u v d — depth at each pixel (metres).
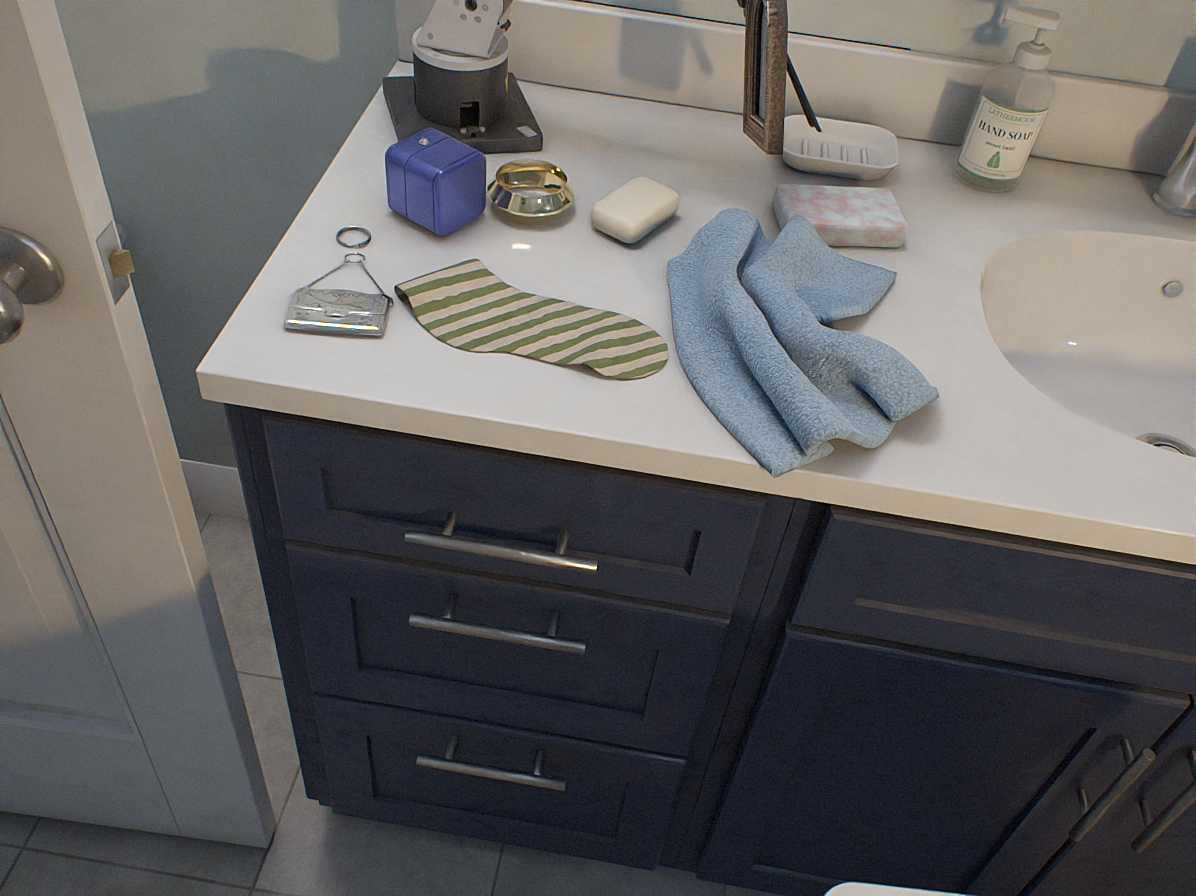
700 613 0.941
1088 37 1.076
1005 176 1.076
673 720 1.057
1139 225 1.069
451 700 1.091
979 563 0.835
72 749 1.252
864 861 1.215
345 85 1.229
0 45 0.631
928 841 1.162
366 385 0.795
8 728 1.232
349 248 0.919
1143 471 0.806
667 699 1.032
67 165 0.684
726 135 1.128
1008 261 1.036
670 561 0.898
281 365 0.803
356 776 1.235
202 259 1.438
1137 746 0.972
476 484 0.854
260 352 0.811
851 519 0.823
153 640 1.068
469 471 0.845
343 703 1.129
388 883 1.385
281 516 0.920
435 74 1.020
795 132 1.126
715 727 1.093
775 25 0.872
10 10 0.615
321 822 1.435
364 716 1.138
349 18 1.173
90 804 1.352
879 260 0.982
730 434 0.794
